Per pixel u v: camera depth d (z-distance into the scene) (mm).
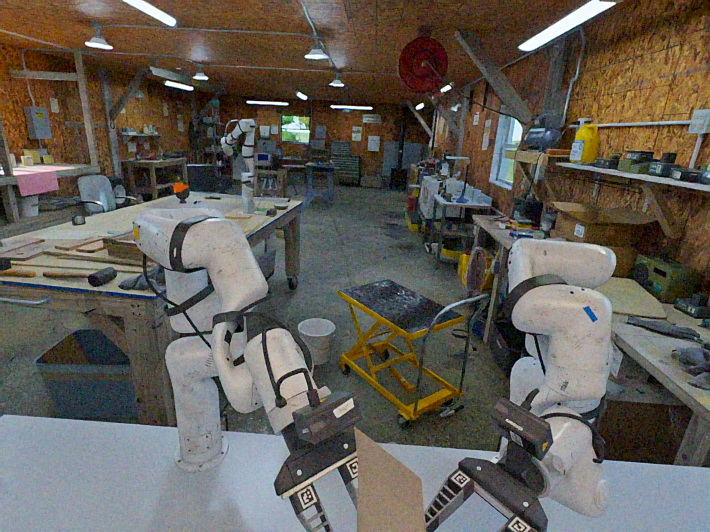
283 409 504
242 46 4655
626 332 1585
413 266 5234
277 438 1019
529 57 4287
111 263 1974
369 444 397
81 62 5353
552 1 2622
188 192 3566
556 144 3182
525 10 2832
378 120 12355
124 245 1953
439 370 2936
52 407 2353
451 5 2811
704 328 1658
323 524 459
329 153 12748
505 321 3219
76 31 4323
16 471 885
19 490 840
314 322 3062
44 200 5292
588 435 574
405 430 2322
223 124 12627
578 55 3234
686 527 838
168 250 629
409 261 5432
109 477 882
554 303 600
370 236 6635
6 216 4813
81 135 6837
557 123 3184
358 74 6395
